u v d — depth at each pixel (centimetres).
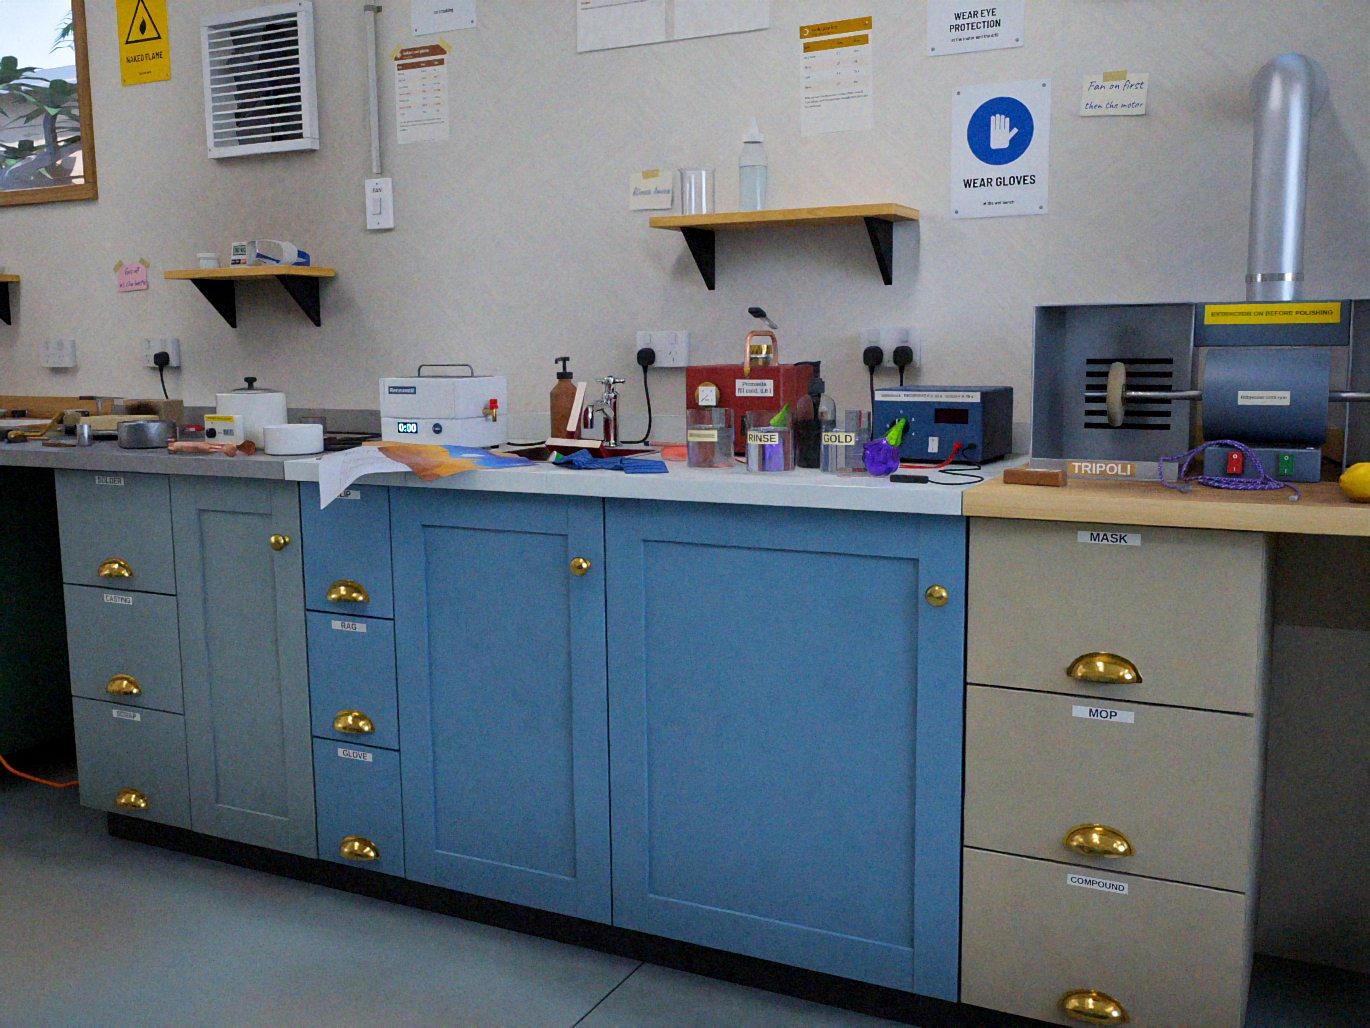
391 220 299.3
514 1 278.5
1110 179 228.4
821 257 254.4
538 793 231.1
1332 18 210.0
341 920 250.9
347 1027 211.7
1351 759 222.5
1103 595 181.2
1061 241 233.5
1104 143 228.1
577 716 224.2
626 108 269.6
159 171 332.1
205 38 315.5
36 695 333.2
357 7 297.5
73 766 344.2
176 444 259.5
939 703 194.1
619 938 234.5
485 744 235.1
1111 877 185.7
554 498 220.7
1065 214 232.6
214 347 331.1
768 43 253.9
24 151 936.4
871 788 201.7
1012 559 186.4
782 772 208.4
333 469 235.3
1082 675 181.6
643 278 272.8
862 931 205.5
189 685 267.2
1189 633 176.6
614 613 218.2
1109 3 224.9
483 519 228.1
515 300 288.0
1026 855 191.0
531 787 231.6
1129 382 217.8
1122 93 225.6
